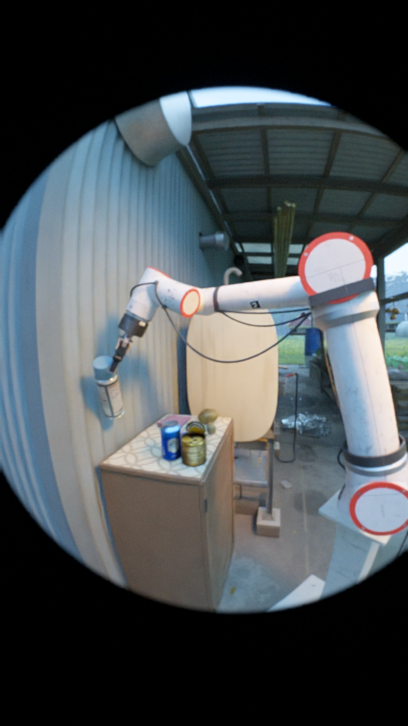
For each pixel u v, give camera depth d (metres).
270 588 0.918
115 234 0.794
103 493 0.733
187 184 1.480
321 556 1.089
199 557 0.663
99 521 0.686
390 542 1.095
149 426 1.009
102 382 0.619
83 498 0.647
